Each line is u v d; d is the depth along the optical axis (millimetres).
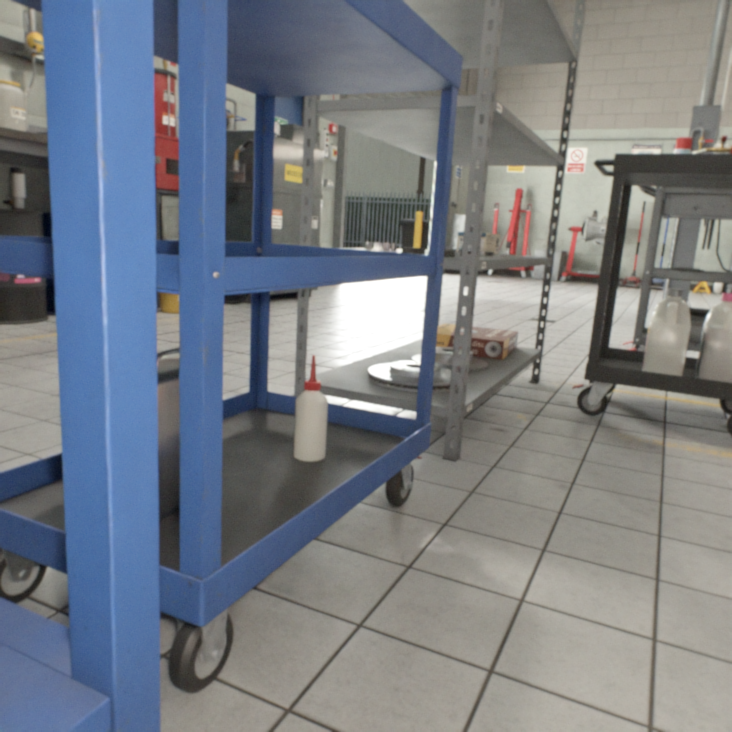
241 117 4856
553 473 1598
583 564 1149
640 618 991
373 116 1666
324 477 1106
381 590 1024
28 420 1759
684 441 1941
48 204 3843
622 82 10003
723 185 2162
